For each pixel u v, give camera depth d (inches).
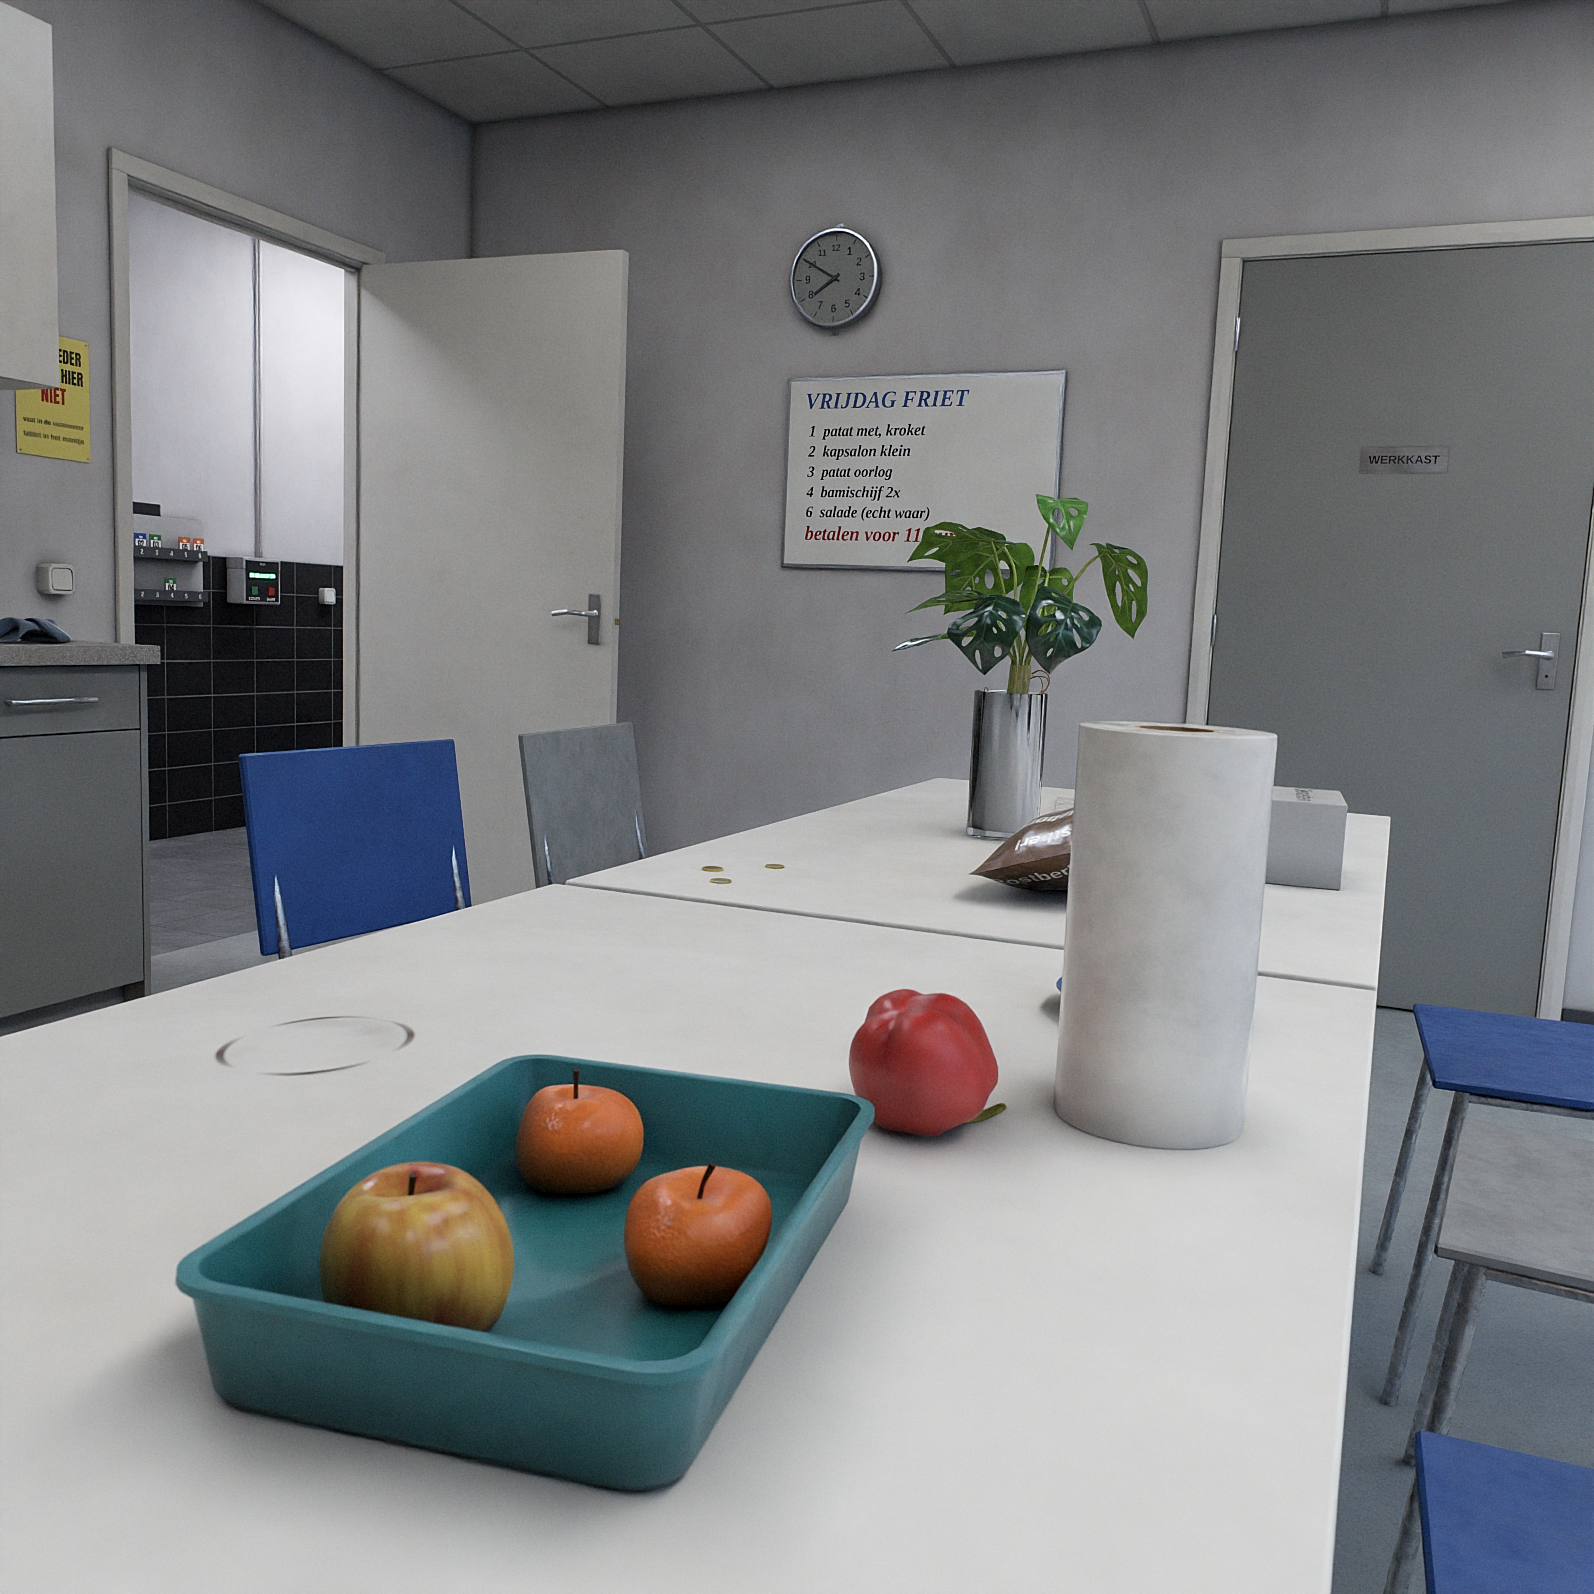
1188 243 158.22
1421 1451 39.08
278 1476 17.90
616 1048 36.17
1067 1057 32.07
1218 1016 30.49
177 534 230.10
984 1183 28.38
